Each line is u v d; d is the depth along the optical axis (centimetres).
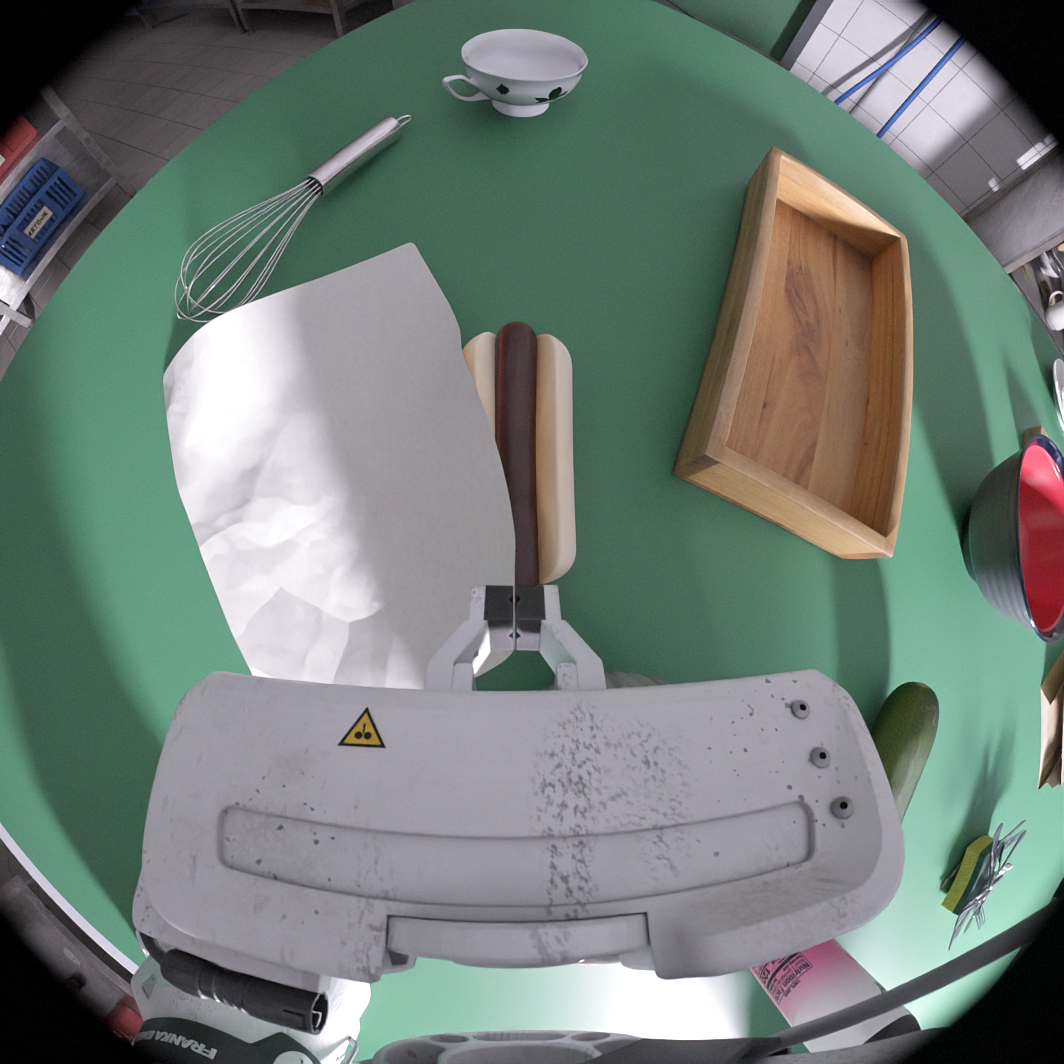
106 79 107.7
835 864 6.7
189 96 109.5
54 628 21.7
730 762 9.2
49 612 21.7
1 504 21.7
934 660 27.4
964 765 27.0
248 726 9.5
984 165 73.2
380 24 29.4
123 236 24.8
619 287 27.5
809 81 94.6
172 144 106.5
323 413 24.9
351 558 24.3
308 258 25.9
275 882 6.7
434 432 23.0
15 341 93.8
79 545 22.5
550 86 24.0
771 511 24.7
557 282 27.2
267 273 25.6
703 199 29.2
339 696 10.5
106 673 22.0
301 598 23.9
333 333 25.4
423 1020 21.2
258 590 23.5
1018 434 31.3
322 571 24.1
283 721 9.7
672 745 9.7
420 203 27.0
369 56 28.6
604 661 25.2
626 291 27.6
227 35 115.2
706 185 29.5
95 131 104.1
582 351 26.8
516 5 31.3
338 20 101.6
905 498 28.3
